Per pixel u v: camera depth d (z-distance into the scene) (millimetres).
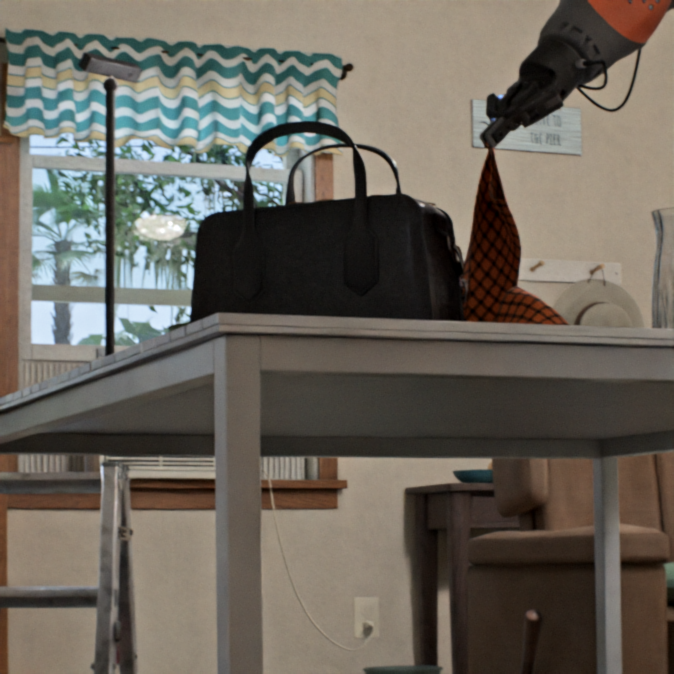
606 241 6352
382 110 6103
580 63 2480
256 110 5884
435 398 2673
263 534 5799
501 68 6279
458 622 5659
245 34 5959
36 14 5716
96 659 3495
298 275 2340
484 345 1974
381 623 5907
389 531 5951
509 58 6295
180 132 5756
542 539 4129
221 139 5784
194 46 5801
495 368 1976
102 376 2290
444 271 2331
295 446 3446
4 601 3572
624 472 4639
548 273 6240
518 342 1989
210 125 5826
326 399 2663
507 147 6238
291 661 5786
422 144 6142
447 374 1956
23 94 5600
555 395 2655
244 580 1849
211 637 5702
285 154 5903
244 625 1844
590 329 2016
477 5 6273
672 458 4701
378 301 2292
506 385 2487
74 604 3576
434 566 5898
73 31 5753
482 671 4396
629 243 6384
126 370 2195
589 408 2902
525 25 6331
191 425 3138
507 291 2387
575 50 2498
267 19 5992
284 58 5912
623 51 2537
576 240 6310
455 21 6236
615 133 6412
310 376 2325
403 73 6145
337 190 6015
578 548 3976
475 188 6194
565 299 6218
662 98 6497
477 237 2445
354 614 5873
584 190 6343
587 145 6367
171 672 5644
